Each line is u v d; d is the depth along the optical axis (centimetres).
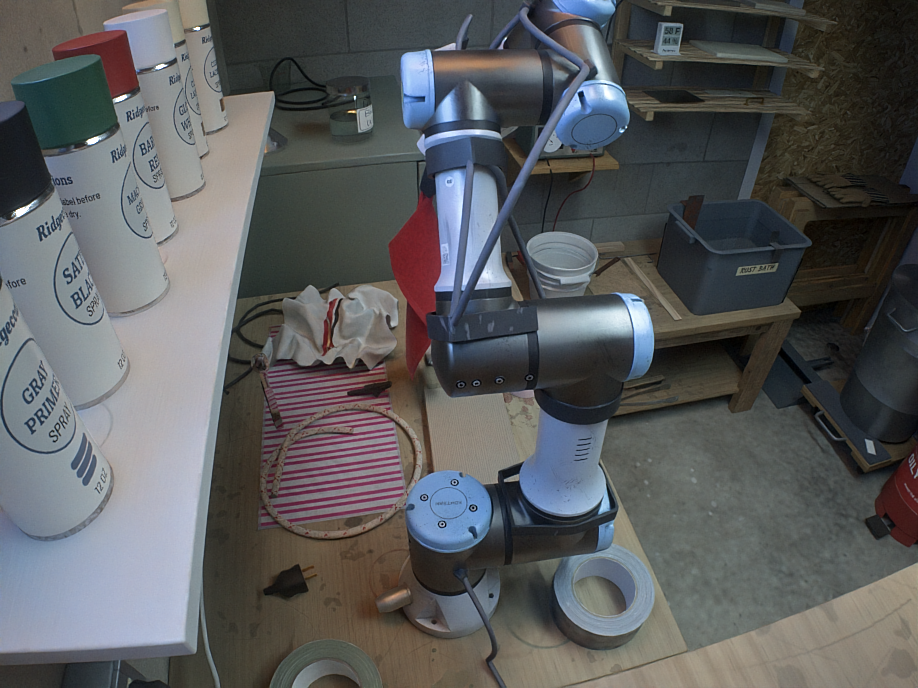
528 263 51.5
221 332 42.5
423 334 80.8
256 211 110.2
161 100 52.9
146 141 47.3
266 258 117.4
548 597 69.2
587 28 44.2
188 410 36.3
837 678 19.9
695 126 184.3
